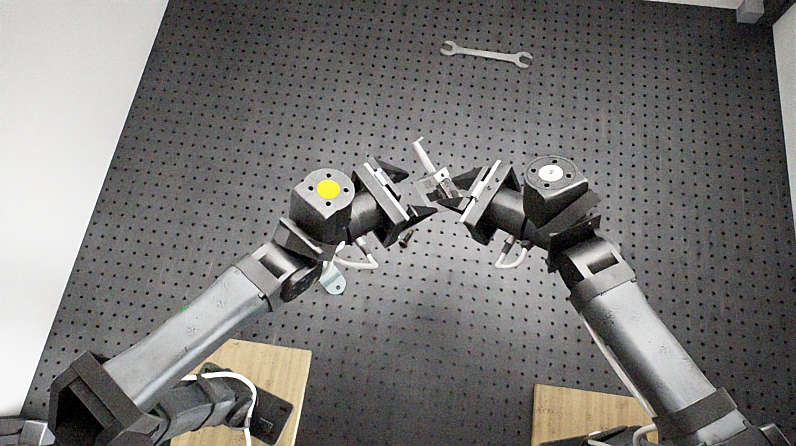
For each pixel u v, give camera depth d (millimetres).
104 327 951
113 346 940
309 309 956
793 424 878
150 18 1134
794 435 873
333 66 1130
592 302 534
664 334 505
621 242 988
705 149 1050
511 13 1169
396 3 1183
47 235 914
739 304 946
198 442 869
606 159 1046
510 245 647
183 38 1161
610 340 532
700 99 1088
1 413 863
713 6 1164
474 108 1090
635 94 1094
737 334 929
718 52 1125
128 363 491
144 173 1053
